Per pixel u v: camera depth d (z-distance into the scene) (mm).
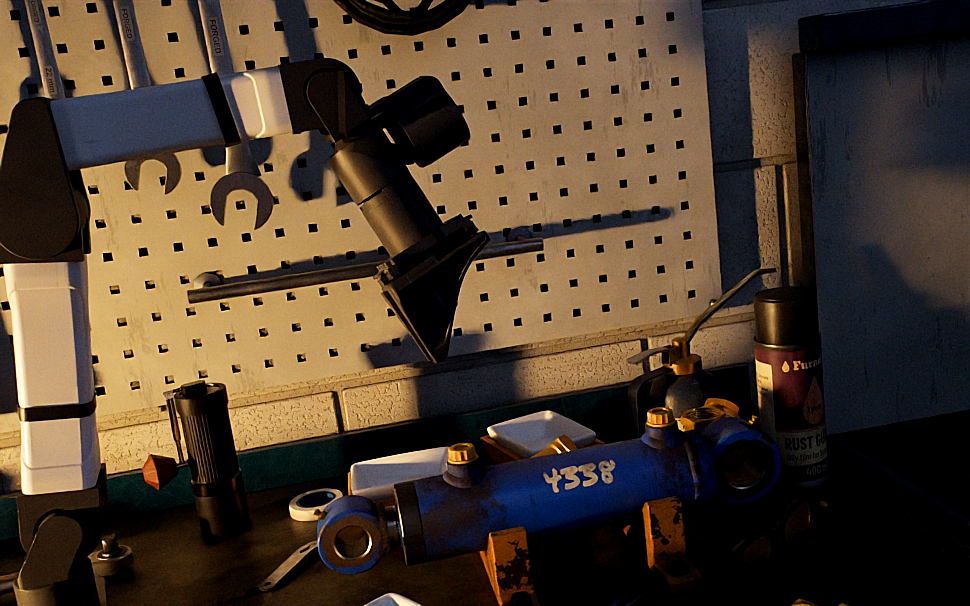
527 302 1220
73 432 836
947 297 1263
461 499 863
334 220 1156
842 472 1039
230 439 1059
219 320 1153
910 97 1200
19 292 801
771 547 857
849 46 1145
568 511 875
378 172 865
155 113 810
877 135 1202
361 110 842
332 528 855
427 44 1137
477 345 1219
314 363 1184
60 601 852
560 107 1180
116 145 804
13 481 1168
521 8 1149
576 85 1179
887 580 825
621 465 888
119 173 1101
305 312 1170
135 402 1154
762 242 1288
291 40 1108
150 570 1011
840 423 1270
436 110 874
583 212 1211
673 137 1214
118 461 1186
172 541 1074
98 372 1139
